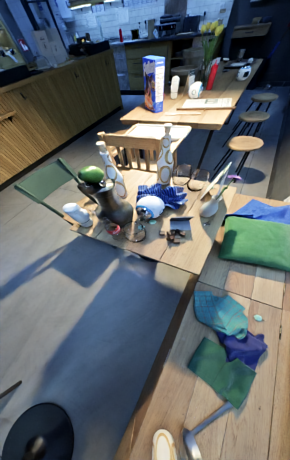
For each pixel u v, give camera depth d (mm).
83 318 1053
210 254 782
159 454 405
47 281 1231
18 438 760
